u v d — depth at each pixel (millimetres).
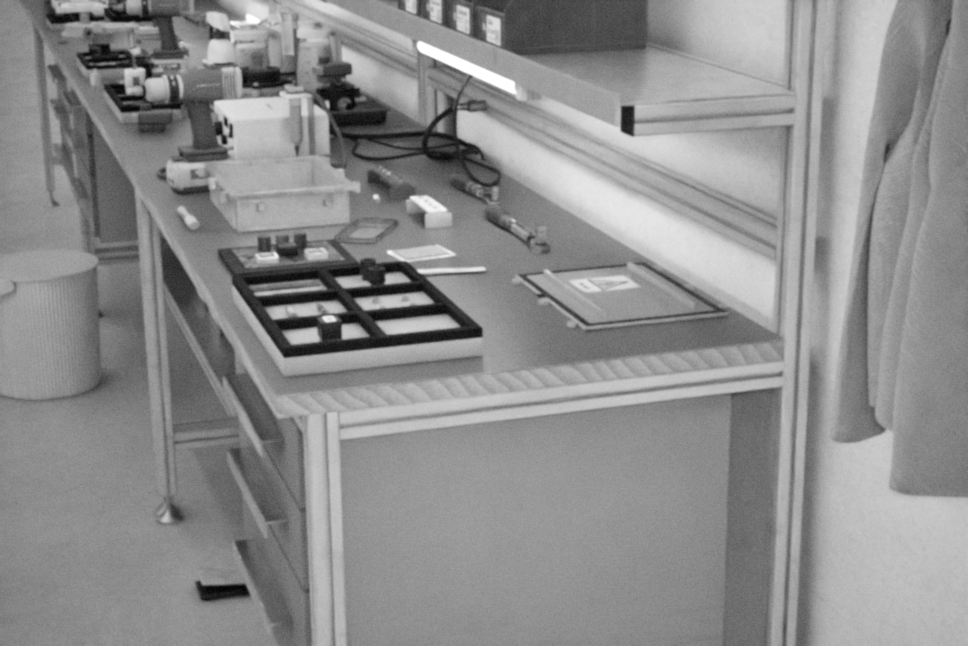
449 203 3155
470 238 2892
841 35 2233
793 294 2308
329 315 2313
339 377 2183
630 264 2649
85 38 5577
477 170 3445
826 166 2305
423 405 2181
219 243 2875
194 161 3255
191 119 3258
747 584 2677
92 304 4881
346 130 3898
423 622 2358
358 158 3578
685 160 2741
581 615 2436
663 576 2461
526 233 2841
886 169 1953
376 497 2283
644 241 2937
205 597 3585
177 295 5036
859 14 2184
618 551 2426
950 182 1825
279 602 2448
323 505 2176
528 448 2334
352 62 4850
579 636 2445
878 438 2245
